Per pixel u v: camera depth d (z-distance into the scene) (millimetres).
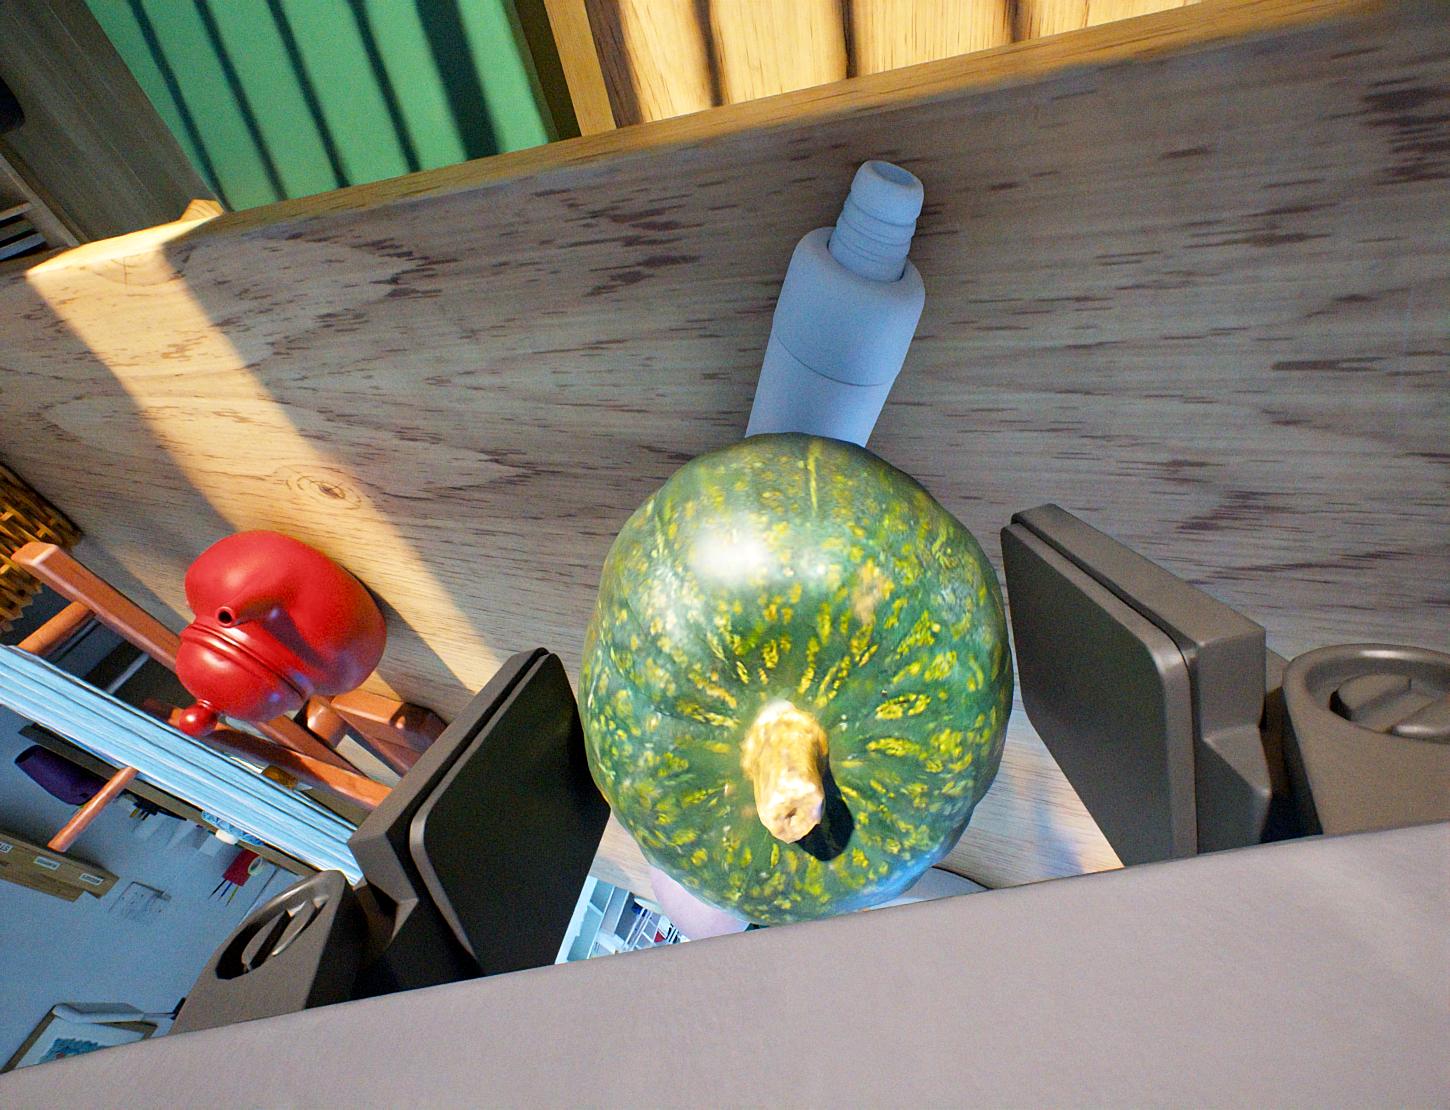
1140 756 53
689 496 76
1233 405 105
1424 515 106
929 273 107
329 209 149
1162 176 87
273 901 57
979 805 240
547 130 405
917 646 69
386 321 165
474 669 338
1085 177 90
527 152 138
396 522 246
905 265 99
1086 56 84
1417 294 86
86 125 1156
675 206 115
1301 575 122
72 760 1475
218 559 263
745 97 345
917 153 95
